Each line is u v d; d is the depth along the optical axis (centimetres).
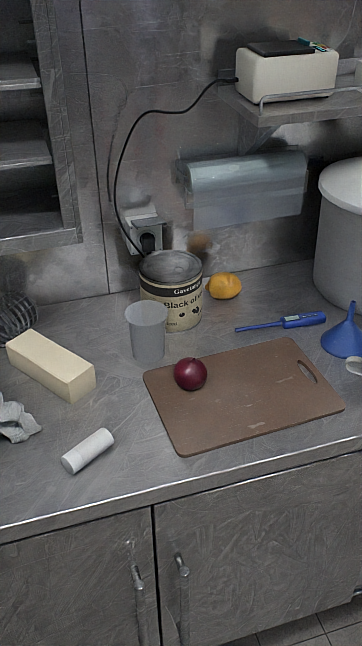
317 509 129.5
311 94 122.7
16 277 147.1
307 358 133.7
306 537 135.4
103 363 134.8
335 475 123.6
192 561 126.7
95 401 124.8
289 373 129.7
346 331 134.6
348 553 146.4
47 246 113.7
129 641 139.3
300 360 133.2
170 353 137.4
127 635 137.3
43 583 115.0
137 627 136.5
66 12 116.2
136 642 140.7
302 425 118.6
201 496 113.7
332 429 117.6
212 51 129.0
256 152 146.4
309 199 159.6
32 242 112.3
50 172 133.6
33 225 119.4
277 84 119.2
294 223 162.8
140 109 131.8
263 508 122.8
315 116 119.0
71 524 107.5
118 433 117.4
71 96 125.8
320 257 150.0
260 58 115.7
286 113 117.0
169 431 116.2
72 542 110.1
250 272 166.0
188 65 129.3
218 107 136.9
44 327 146.1
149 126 134.7
